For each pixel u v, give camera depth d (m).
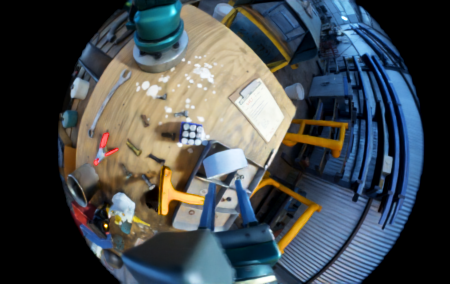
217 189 0.338
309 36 0.649
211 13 0.673
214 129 0.299
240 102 0.319
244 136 0.358
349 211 0.901
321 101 1.840
